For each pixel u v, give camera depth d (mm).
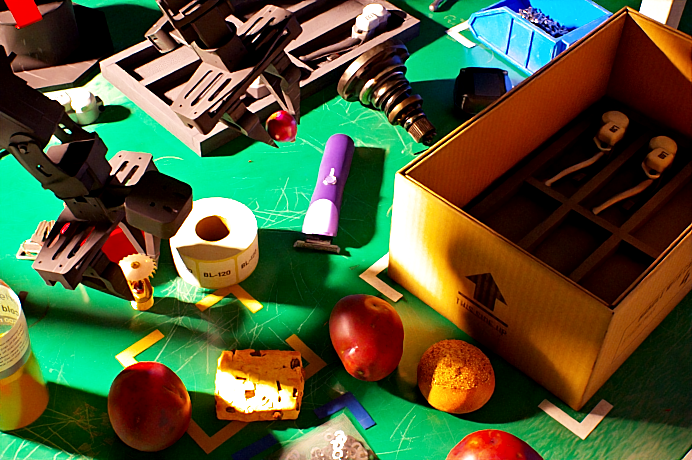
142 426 807
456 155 952
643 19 1081
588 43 1053
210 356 926
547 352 872
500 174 1065
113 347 931
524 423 881
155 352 928
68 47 1233
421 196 882
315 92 1210
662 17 1185
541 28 1278
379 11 1270
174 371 913
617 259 1007
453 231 876
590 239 1026
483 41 1285
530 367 904
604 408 893
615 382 915
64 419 873
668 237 1031
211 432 867
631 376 920
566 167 1087
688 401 902
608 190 1080
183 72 1212
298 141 1147
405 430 873
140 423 807
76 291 978
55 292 977
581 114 1167
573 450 862
